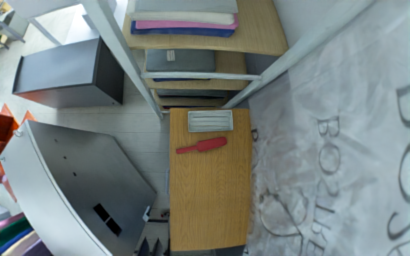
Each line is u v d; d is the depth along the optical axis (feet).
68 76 3.460
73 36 5.206
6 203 4.678
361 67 0.658
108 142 4.298
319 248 0.807
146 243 2.904
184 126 2.512
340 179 0.835
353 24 0.638
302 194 1.280
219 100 3.970
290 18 1.426
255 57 2.472
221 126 2.508
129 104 5.572
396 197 0.268
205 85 2.723
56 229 1.447
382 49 0.435
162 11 1.206
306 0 1.087
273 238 1.594
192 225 2.260
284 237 1.380
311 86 1.262
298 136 1.471
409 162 0.232
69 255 1.384
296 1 1.243
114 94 4.716
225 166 2.420
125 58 1.470
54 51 3.584
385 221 0.285
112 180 2.995
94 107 5.543
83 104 5.101
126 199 2.912
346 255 0.482
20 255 1.556
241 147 2.468
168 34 1.501
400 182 0.271
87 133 3.419
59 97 4.115
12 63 5.895
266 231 1.808
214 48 1.519
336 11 0.672
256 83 2.191
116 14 5.348
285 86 1.712
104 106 5.552
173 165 2.417
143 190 4.055
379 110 0.527
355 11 0.531
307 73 1.304
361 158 0.661
